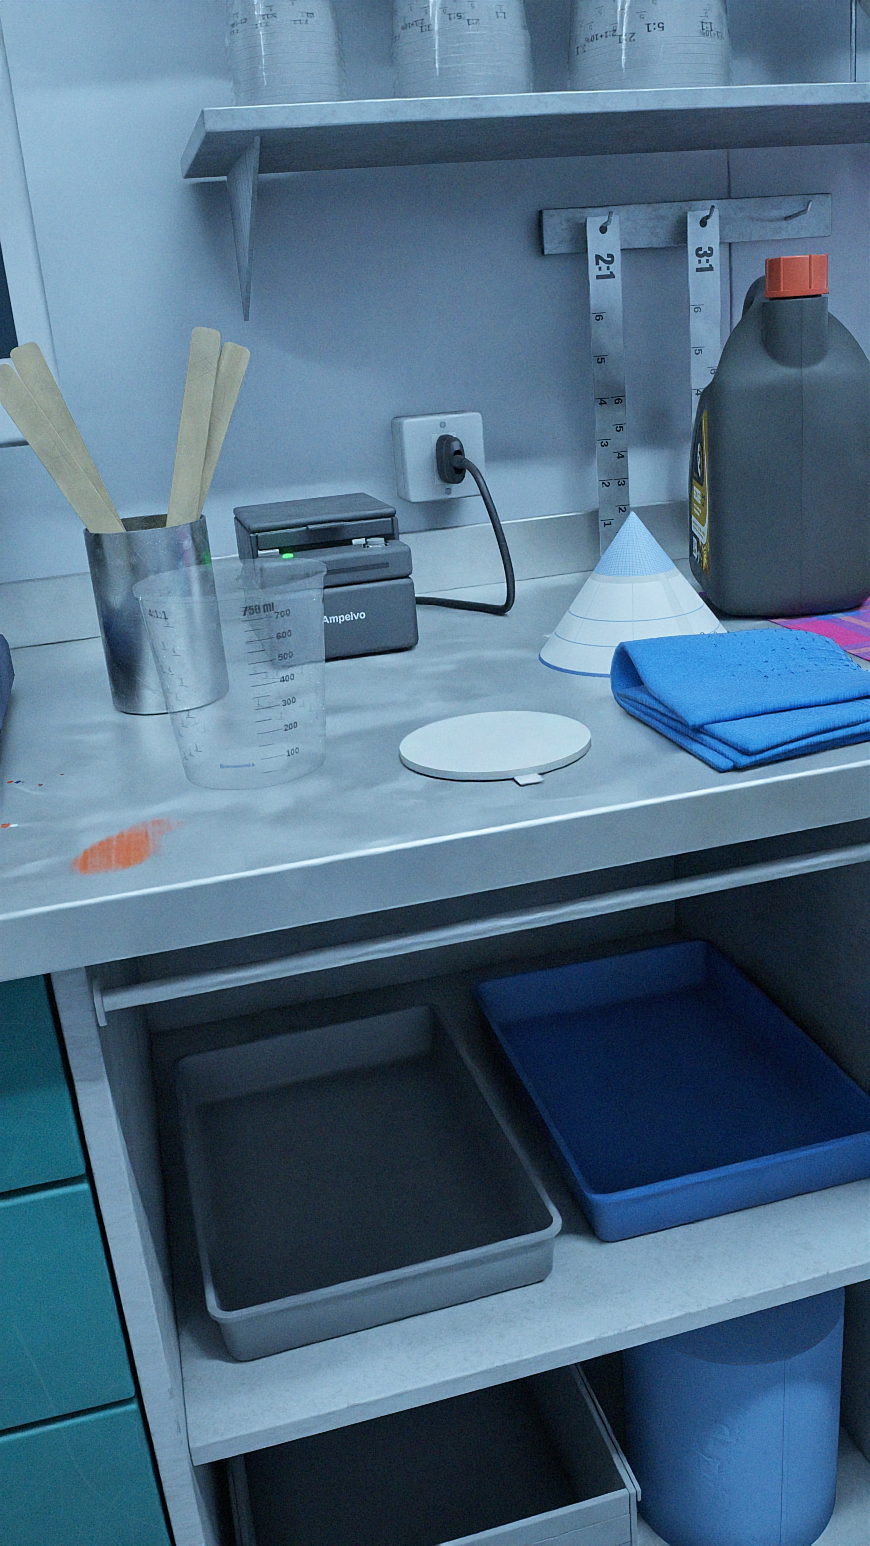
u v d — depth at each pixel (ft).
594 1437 3.379
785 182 3.988
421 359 3.864
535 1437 3.950
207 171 3.393
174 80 3.457
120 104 3.441
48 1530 2.450
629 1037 3.922
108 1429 2.413
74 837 2.214
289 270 3.687
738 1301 2.862
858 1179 3.194
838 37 3.891
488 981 4.020
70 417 2.805
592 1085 3.693
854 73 3.433
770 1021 3.744
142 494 3.771
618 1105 3.588
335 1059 3.866
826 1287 2.922
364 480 3.931
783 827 2.244
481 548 4.014
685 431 4.155
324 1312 2.793
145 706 2.912
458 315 3.852
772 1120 3.460
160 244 3.576
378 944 2.311
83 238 3.519
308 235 3.671
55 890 1.998
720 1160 3.316
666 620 2.925
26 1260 2.254
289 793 2.338
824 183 4.022
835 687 2.430
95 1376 2.368
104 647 2.937
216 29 3.445
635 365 4.044
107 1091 2.203
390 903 2.088
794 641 2.639
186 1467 2.498
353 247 3.714
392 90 3.609
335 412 3.845
